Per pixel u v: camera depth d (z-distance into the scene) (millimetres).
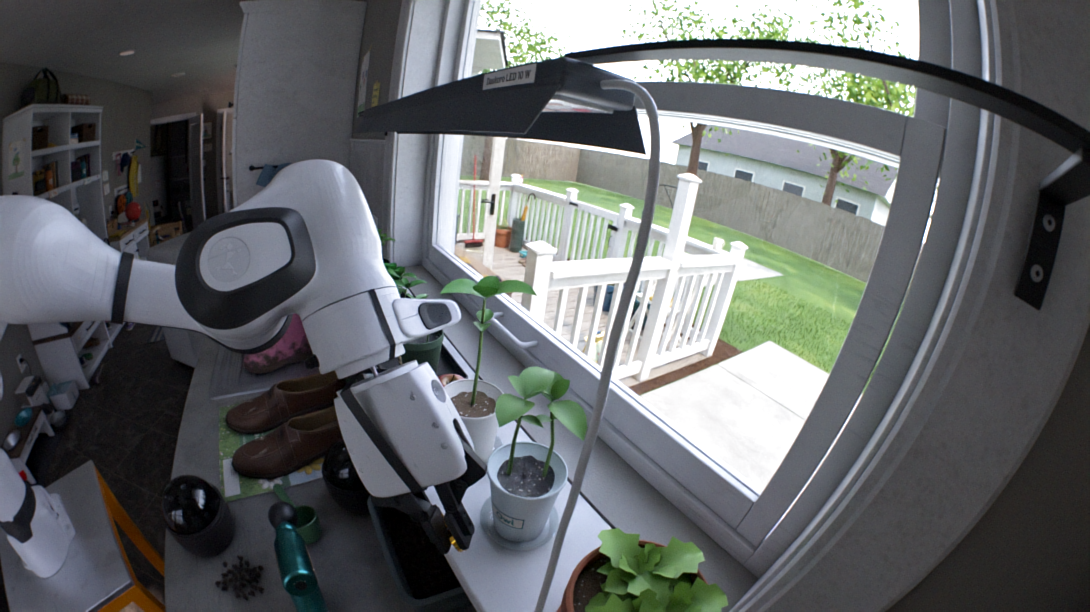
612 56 180
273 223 230
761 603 231
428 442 293
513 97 213
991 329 105
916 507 138
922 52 160
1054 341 68
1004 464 91
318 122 1495
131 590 279
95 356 1659
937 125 159
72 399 1268
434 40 820
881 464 163
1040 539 61
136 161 2673
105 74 1459
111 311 207
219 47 2063
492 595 307
